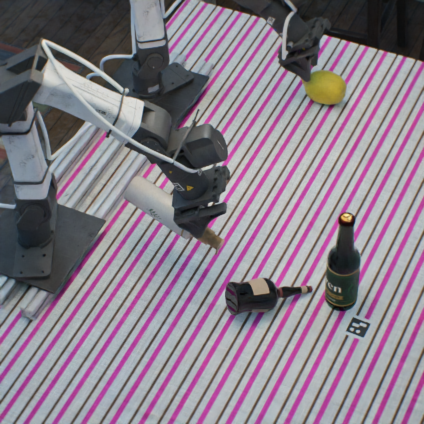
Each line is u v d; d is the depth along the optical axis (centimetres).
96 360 204.9
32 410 198.4
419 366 201.7
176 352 205.5
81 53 386.6
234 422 195.3
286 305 211.7
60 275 213.7
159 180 234.4
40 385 201.8
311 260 218.7
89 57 385.0
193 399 198.7
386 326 207.7
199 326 209.2
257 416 196.0
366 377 200.5
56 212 223.6
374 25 337.4
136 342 207.3
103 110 189.9
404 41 380.5
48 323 210.9
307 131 242.5
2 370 204.2
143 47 233.9
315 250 220.4
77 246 218.4
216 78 254.9
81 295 215.0
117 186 229.6
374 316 209.3
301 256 219.5
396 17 393.6
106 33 393.3
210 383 200.8
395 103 247.4
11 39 392.9
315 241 221.9
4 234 221.1
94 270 219.0
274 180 233.2
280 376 201.3
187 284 215.9
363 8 397.5
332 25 391.9
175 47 262.6
